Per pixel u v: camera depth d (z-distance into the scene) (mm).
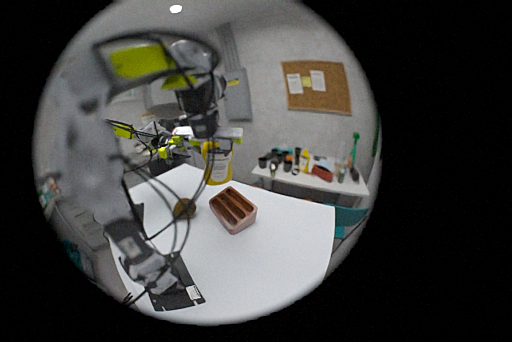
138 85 134
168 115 1864
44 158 423
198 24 1032
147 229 335
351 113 489
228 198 402
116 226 79
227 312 64
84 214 616
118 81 78
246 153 1650
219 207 414
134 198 520
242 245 255
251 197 447
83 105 58
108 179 81
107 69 57
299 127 1028
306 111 914
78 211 566
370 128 303
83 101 51
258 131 1418
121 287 321
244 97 1295
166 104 1576
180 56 132
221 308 78
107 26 434
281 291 80
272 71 1013
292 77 875
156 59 102
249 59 1129
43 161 403
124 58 73
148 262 96
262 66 1065
